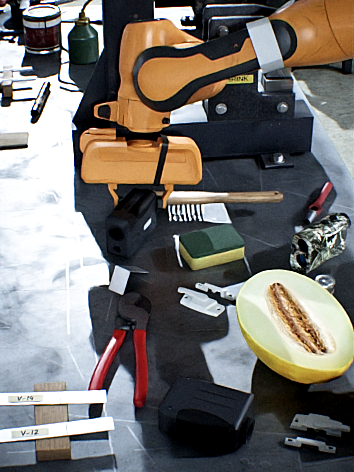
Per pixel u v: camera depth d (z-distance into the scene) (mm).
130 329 1283
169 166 1436
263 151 1700
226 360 1227
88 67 2088
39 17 2104
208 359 1229
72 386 1182
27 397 1129
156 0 2268
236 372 1206
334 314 1199
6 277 1388
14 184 1629
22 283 1375
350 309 1319
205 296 1324
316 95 3917
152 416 1135
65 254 1441
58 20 2143
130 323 1283
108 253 1443
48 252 1446
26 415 1134
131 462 1067
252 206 1563
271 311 1207
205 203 1522
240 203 1571
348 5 1151
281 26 1175
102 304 1332
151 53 1249
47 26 2124
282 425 1120
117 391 1175
